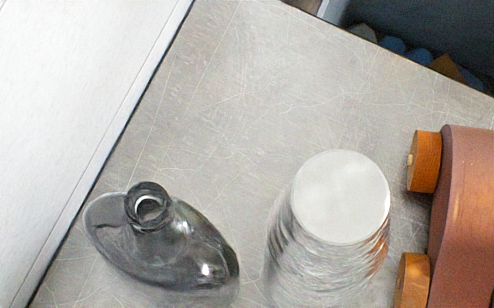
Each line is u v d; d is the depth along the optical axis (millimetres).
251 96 1048
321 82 1052
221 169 1028
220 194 1022
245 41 1063
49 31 740
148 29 975
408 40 1895
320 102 1046
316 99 1047
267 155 1032
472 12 1710
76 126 899
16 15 672
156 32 1006
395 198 1021
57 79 800
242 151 1033
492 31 1740
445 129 982
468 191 908
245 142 1035
